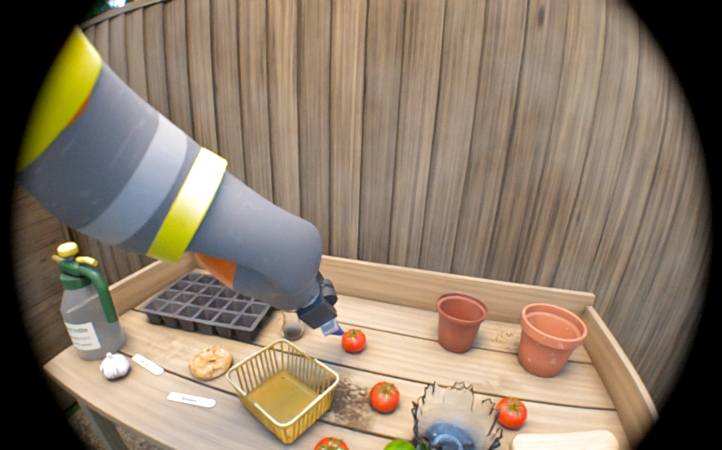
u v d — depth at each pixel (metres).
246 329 0.695
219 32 0.873
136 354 0.650
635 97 0.669
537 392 0.603
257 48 0.860
